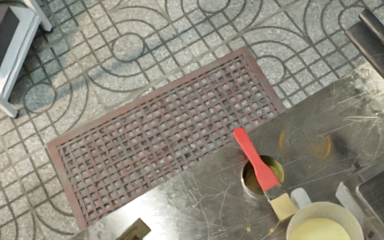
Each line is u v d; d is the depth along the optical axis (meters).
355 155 1.018
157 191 1.045
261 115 1.959
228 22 2.145
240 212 1.006
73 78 2.144
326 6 2.110
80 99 2.101
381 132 1.029
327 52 2.030
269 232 0.984
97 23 2.233
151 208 1.033
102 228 1.032
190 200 1.029
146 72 2.107
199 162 1.057
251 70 2.040
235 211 1.008
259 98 1.987
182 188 1.041
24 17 2.110
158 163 1.942
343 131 1.040
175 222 1.016
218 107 2.004
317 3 2.122
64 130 2.057
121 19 2.224
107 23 2.226
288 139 1.049
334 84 1.082
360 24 0.858
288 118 1.067
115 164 1.972
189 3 2.208
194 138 1.960
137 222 0.974
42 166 2.010
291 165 1.028
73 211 1.920
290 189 1.010
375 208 0.879
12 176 2.012
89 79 2.131
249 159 0.982
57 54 2.200
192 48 2.121
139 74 2.108
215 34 2.131
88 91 2.110
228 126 1.968
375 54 0.835
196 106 2.015
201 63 2.088
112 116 2.043
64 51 2.201
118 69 2.131
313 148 1.035
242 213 1.005
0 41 2.002
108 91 2.098
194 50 2.116
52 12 2.289
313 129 1.050
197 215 1.015
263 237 0.982
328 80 1.985
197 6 2.196
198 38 2.135
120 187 1.928
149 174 1.938
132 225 0.970
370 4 2.086
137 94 2.074
